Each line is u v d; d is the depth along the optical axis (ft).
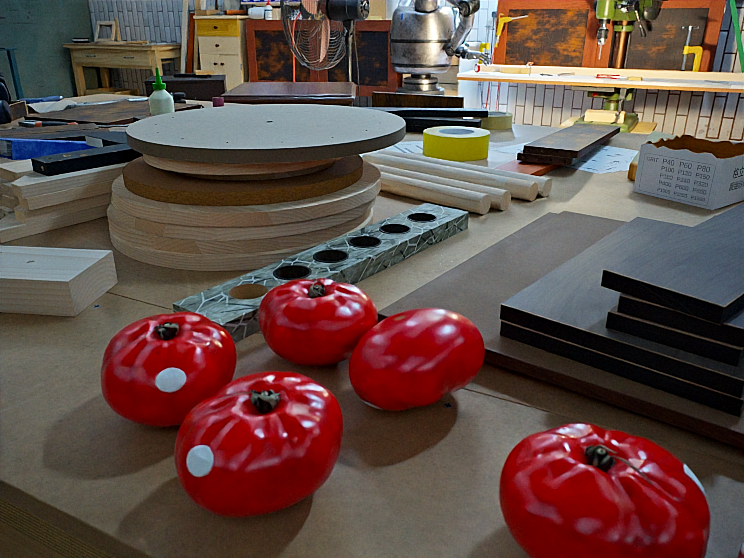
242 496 1.145
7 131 4.906
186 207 2.470
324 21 11.039
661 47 12.124
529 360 1.679
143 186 2.575
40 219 2.904
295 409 1.240
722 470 1.389
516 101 15.042
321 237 2.616
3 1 17.977
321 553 1.179
